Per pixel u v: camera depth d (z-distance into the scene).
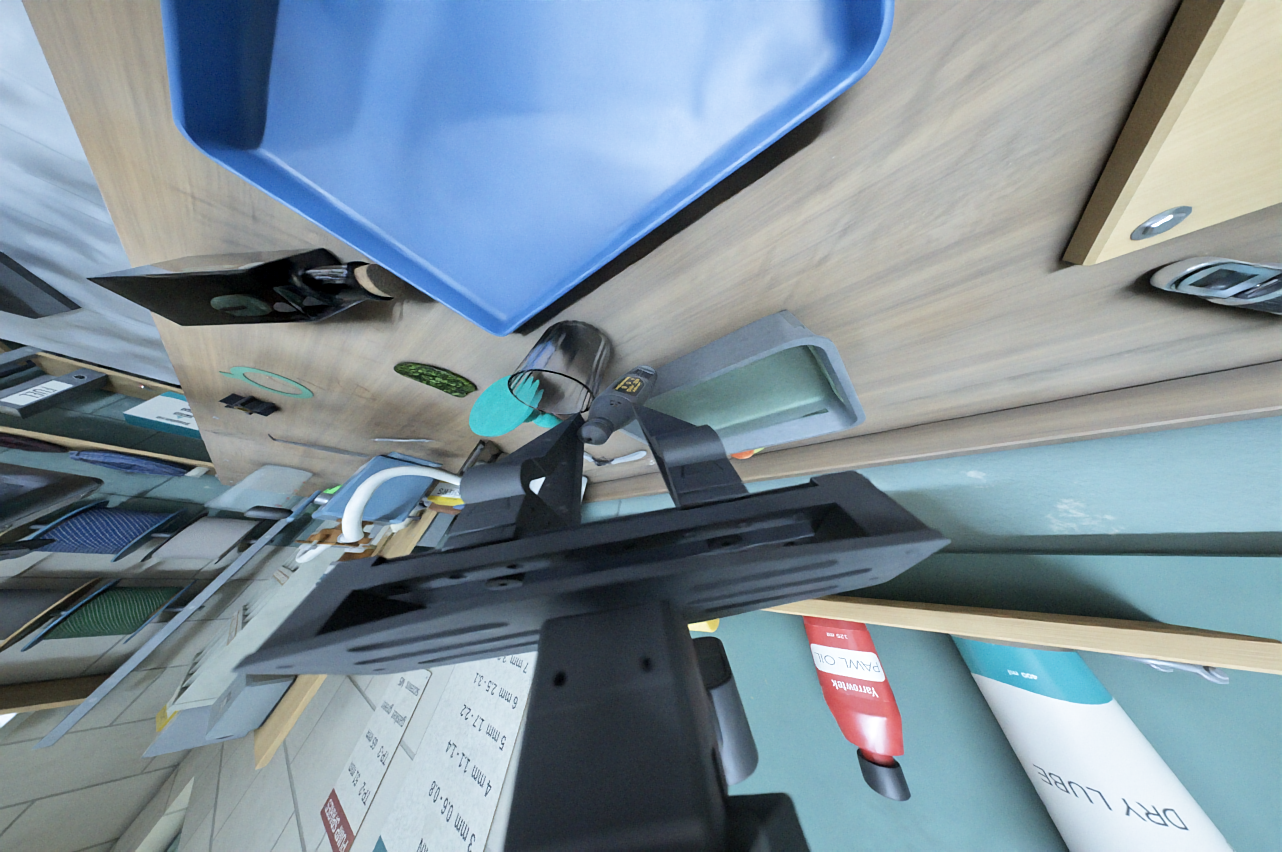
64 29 0.118
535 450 0.105
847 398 0.226
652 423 0.112
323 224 0.162
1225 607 0.194
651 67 0.116
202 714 0.867
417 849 0.418
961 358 0.260
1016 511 0.290
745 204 0.161
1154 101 0.114
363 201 0.166
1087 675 0.173
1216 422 0.249
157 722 0.990
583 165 0.146
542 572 0.082
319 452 0.610
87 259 0.266
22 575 1.153
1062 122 0.127
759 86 0.119
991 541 0.287
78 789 1.083
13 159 0.198
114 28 0.117
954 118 0.127
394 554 0.963
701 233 0.176
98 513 1.192
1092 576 0.230
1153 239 0.152
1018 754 0.176
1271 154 0.121
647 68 0.117
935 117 0.127
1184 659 0.146
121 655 1.232
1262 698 0.171
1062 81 0.117
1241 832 0.155
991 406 0.326
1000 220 0.161
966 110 0.125
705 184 0.135
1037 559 0.252
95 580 1.153
